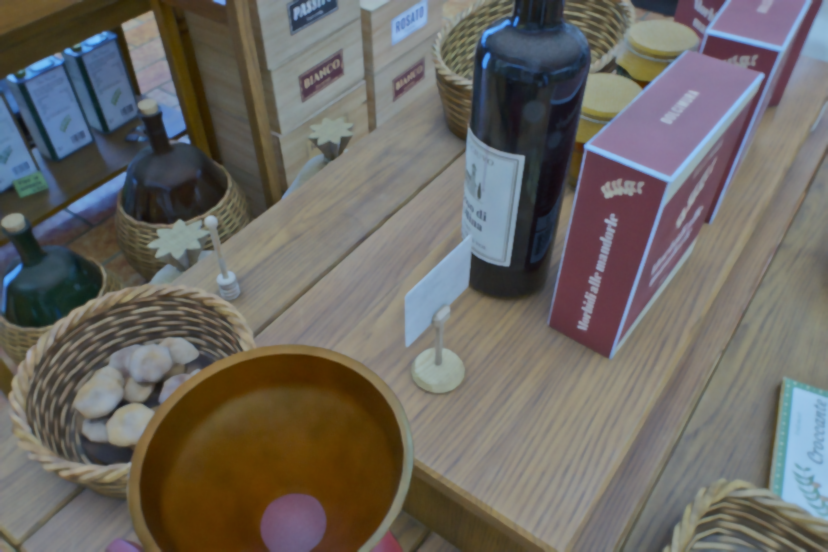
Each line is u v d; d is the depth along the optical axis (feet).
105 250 6.361
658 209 1.335
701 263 1.912
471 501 1.442
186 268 4.113
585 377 1.647
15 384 1.902
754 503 1.765
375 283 2.503
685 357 2.259
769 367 2.229
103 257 6.297
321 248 2.634
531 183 1.529
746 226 2.017
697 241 1.974
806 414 2.051
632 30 2.236
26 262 4.605
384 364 1.679
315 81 5.633
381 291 2.476
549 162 1.499
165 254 3.949
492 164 1.521
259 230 2.709
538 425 1.557
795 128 2.364
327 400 1.100
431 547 1.829
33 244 4.553
